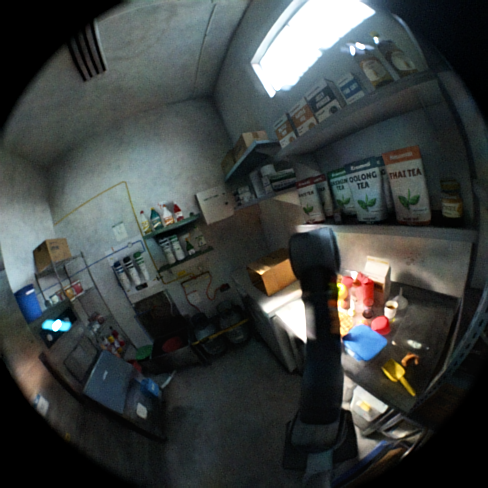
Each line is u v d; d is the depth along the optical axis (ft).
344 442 0.463
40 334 0.927
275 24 1.187
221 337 5.481
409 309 1.471
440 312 0.987
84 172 3.883
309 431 0.500
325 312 0.795
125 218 4.801
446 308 0.968
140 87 3.046
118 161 4.431
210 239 5.972
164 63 2.504
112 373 2.309
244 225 6.384
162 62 2.423
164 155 5.069
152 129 4.732
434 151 0.816
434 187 1.026
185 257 5.356
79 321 2.453
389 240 2.022
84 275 4.228
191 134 5.312
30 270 1.790
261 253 6.735
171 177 5.267
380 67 0.549
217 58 3.089
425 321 1.101
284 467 0.394
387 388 0.782
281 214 4.928
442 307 1.047
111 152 4.249
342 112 1.187
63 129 2.154
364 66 0.681
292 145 2.146
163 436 1.825
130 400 2.028
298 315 2.728
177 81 3.632
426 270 1.424
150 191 5.050
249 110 3.860
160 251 5.365
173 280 5.466
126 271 4.875
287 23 1.108
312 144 2.142
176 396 3.618
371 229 1.545
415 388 0.516
